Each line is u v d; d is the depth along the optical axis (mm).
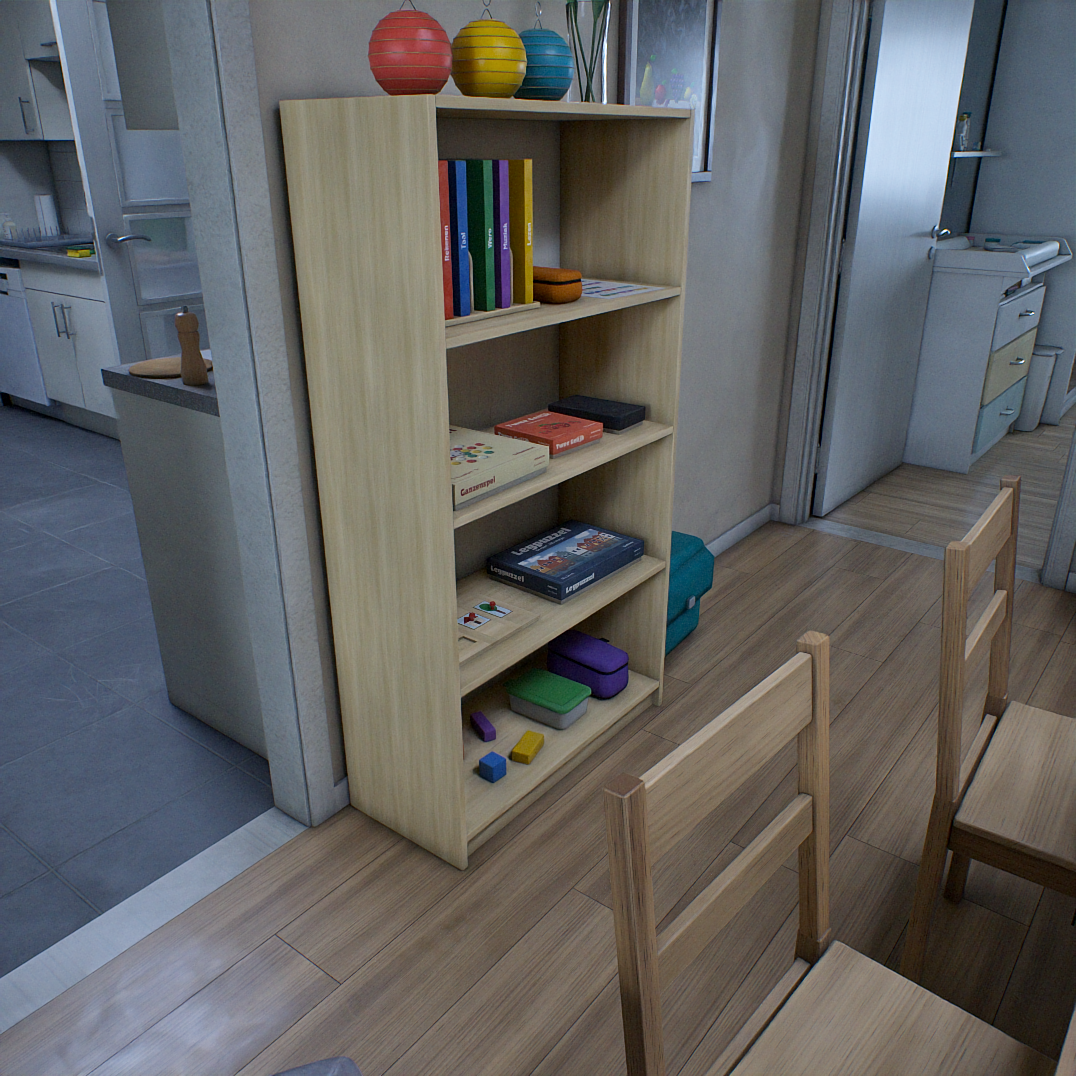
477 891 1892
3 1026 1603
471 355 2089
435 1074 1519
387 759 1985
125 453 2251
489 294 1690
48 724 2441
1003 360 4232
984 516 1428
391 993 1665
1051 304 4857
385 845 2017
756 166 2976
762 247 3146
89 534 3634
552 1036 1584
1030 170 4729
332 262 1608
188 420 2031
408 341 1555
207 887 1902
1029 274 3863
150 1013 1627
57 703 2533
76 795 2174
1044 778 1489
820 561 3386
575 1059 1544
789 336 3485
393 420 1639
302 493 1828
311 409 1771
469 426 2141
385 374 1614
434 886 1905
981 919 1821
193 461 2071
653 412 2230
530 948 1757
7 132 4880
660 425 2209
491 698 2405
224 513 2059
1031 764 1523
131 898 1875
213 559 2151
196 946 1763
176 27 1502
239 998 1655
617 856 822
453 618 1716
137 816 2105
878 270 3586
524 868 1952
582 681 2407
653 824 844
